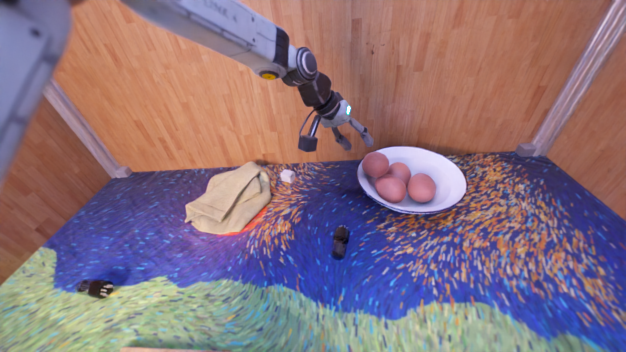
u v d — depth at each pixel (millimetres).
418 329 366
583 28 473
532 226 477
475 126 620
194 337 394
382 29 497
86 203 703
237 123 660
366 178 567
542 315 361
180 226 588
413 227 508
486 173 605
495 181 581
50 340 417
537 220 486
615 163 475
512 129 618
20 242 552
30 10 117
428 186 509
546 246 442
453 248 461
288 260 482
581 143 537
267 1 479
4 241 526
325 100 389
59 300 474
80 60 579
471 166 632
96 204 694
